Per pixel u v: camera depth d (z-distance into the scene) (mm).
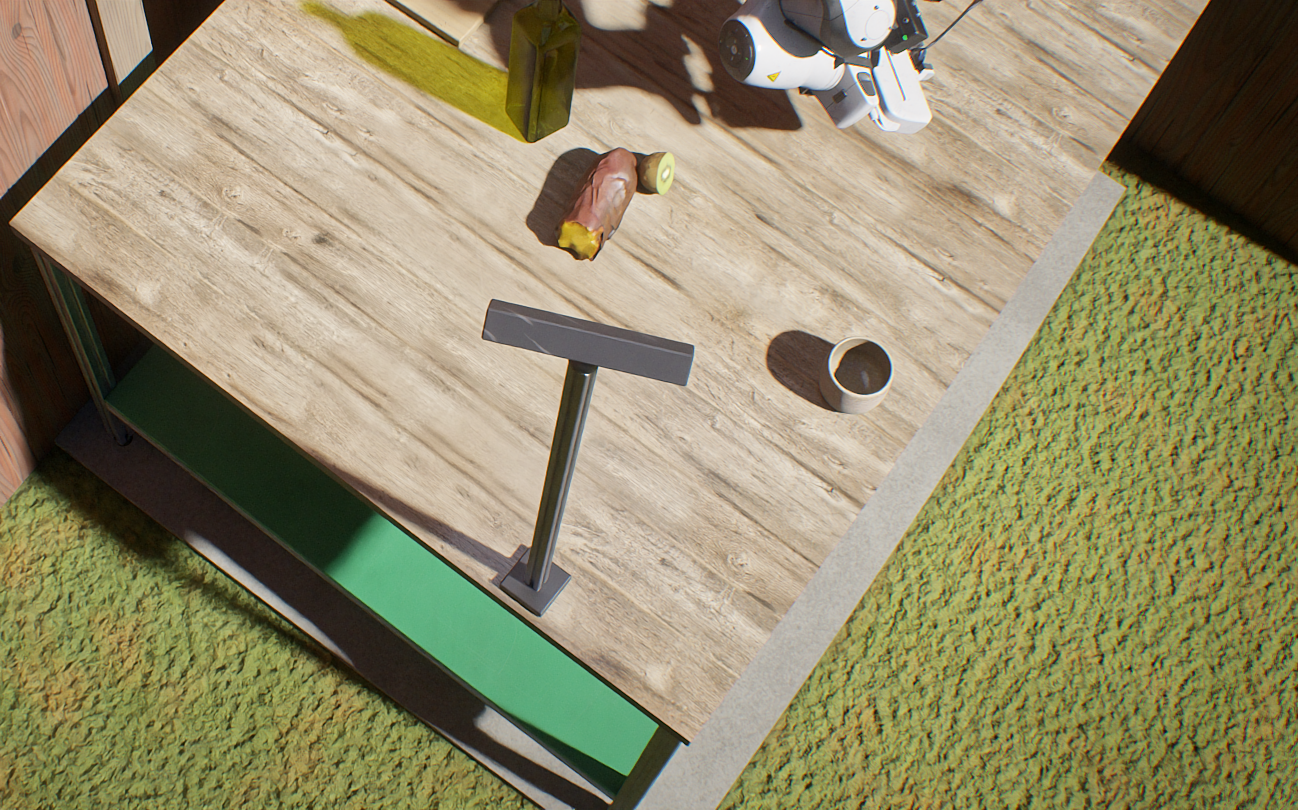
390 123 2420
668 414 2258
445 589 2750
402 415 2264
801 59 2146
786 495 2215
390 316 2315
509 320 1528
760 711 2896
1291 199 3106
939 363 2276
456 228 2360
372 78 2447
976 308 2304
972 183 2372
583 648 2148
